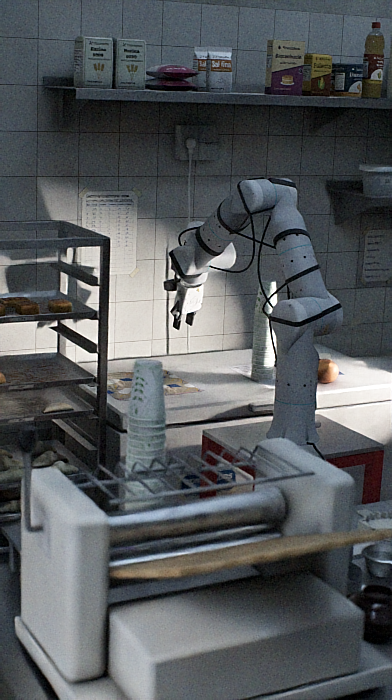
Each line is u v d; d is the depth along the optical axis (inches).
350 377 151.12
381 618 76.26
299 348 125.66
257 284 166.86
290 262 128.29
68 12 143.69
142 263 157.23
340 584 74.70
